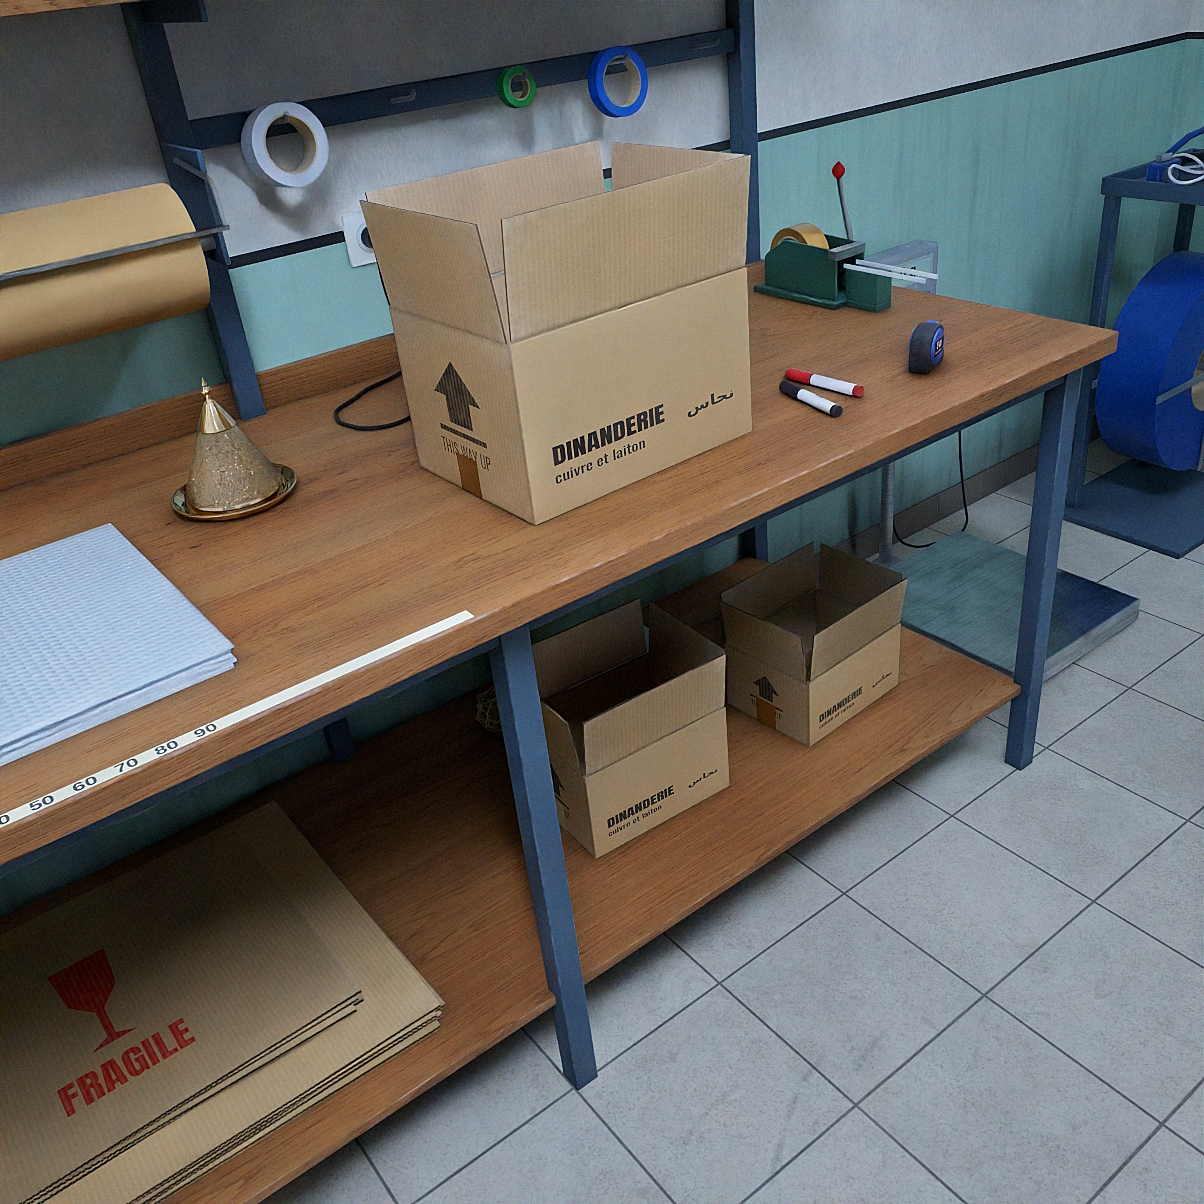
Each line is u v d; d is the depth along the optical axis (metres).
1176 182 2.588
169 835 2.056
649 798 1.886
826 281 2.016
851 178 2.503
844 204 2.029
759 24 2.202
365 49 1.763
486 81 1.861
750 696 2.139
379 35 1.768
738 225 1.413
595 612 2.506
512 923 1.764
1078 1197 1.515
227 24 1.632
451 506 1.454
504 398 1.318
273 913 1.745
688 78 2.147
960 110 2.637
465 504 1.455
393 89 1.772
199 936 1.717
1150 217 3.295
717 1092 1.701
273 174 1.637
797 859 2.104
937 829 2.137
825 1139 1.620
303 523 1.451
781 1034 1.778
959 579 2.757
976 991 1.814
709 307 1.439
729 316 1.467
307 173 1.666
